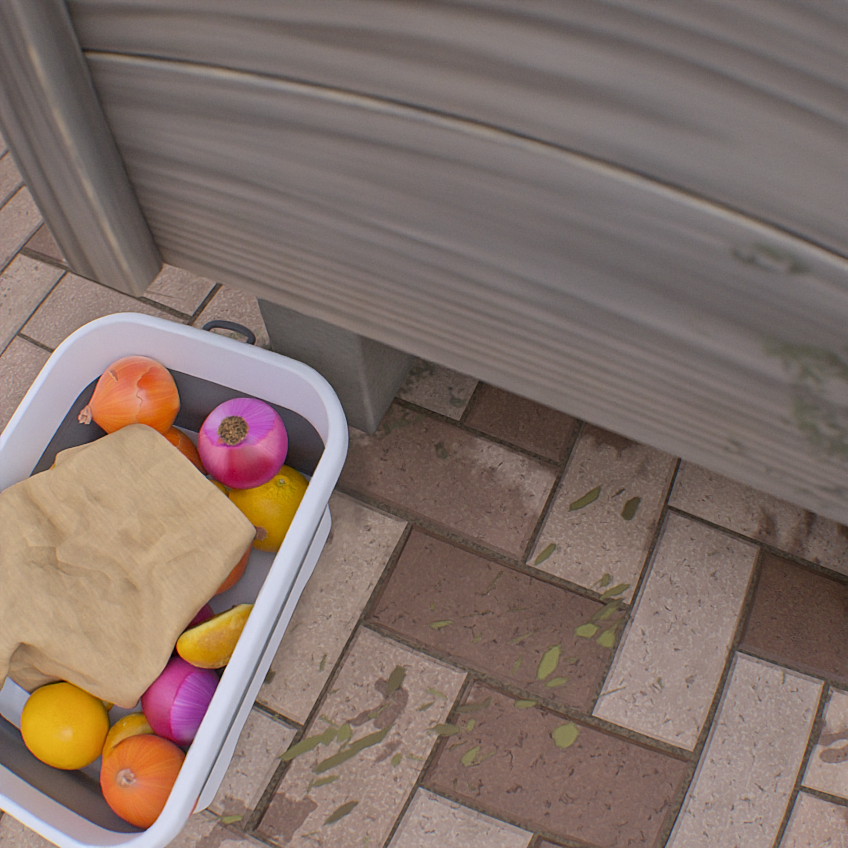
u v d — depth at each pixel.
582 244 0.284
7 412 0.751
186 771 0.413
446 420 0.742
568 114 0.235
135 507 0.528
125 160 0.371
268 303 0.602
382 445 0.725
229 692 0.442
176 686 0.497
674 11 0.184
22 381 0.773
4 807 0.389
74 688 0.507
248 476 0.568
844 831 0.506
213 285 0.837
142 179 0.380
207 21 0.263
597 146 0.241
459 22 0.221
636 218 0.260
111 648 0.485
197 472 0.540
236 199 0.360
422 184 0.296
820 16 0.160
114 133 0.354
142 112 0.330
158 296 0.831
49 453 0.598
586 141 0.241
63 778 0.474
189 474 0.538
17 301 0.838
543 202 0.275
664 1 0.182
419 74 0.248
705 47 0.189
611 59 0.209
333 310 0.408
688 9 0.181
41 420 0.578
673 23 0.187
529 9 0.206
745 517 0.675
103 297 0.832
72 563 0.503
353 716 0.591
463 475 0.707
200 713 0.500
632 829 0.531
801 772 0.545
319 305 0.410
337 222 0.341
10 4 0.249
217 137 0.324
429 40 0.233
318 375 0.564
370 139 0.286
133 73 0.307
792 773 0.543
